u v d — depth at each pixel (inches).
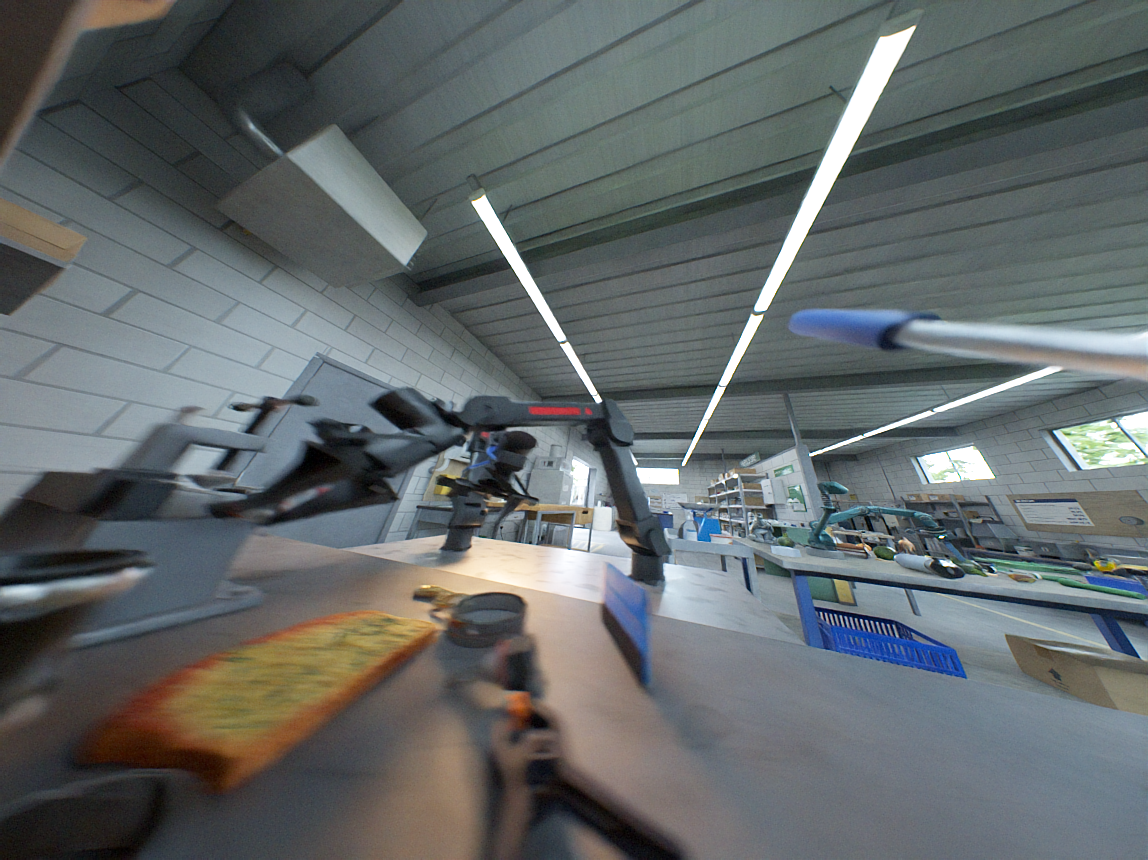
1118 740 5.79
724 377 106.52
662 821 3.68
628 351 114.98
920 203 55.16
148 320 40.61
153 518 7.43
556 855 3.25
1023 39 36.02
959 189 51.93
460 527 22.74
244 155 50.45
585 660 7.28
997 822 3.98
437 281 83.93
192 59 42.68
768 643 9.01
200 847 3.09
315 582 11.50
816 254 67.40
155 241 41.33
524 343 114.72
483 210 50.26
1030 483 138.52
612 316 94.22
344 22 38.59
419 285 86.12
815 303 82.00
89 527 6.71
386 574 13.24
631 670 6.94
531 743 4.03
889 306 81.08
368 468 9.95
